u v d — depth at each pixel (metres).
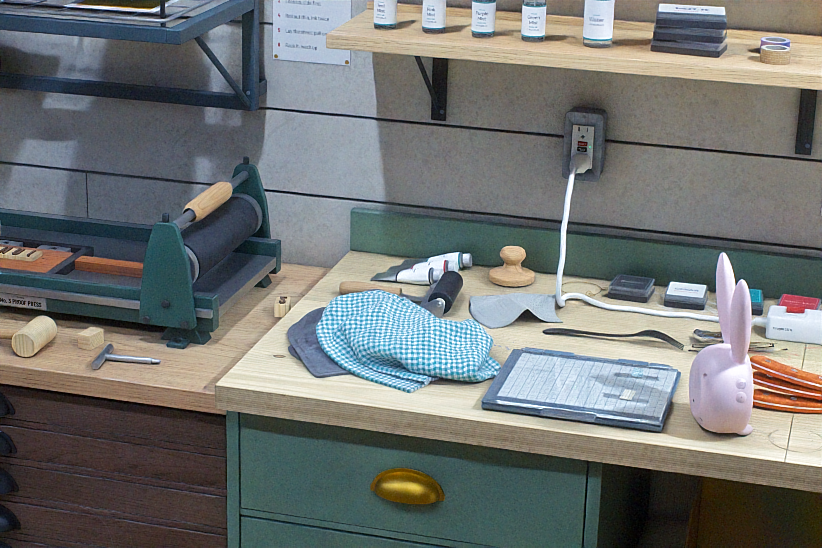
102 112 2.975
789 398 2.325
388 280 2.764
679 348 2.521
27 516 2.622
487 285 2.765
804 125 2.601
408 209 2.880
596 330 2.590
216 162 2.947
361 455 2.381
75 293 2.629
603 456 2.241
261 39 2.857
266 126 2.903
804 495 2.571
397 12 2.761
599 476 2.296
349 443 2.380
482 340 2.430
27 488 2.607
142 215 3.015
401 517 2.394
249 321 2.700
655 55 2.507
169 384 2.459
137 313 2.615
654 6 2.670
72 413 2.544
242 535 2.472
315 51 2.837
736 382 2.199
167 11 2.886
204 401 2.444
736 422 2.215
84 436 2.554
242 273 2.752
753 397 2.328
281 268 2.938
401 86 2.818
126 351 2.571
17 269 2.672
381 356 2.399
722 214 2.742
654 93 2.711
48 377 2.501
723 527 2.622
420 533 2.394
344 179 2.895
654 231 2.790
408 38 2.573
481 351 2.407
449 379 2.399
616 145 2.754
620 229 2.795
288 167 2.915
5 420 2.581
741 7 2.635
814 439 2.242
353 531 2.423
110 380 2.475
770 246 2.737
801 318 2.556
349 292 2.684
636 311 2.663
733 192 2.727
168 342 2.590
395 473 2.369
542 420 2.277
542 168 2.798
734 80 2.451
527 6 2.553
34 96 3.001
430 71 2.797
